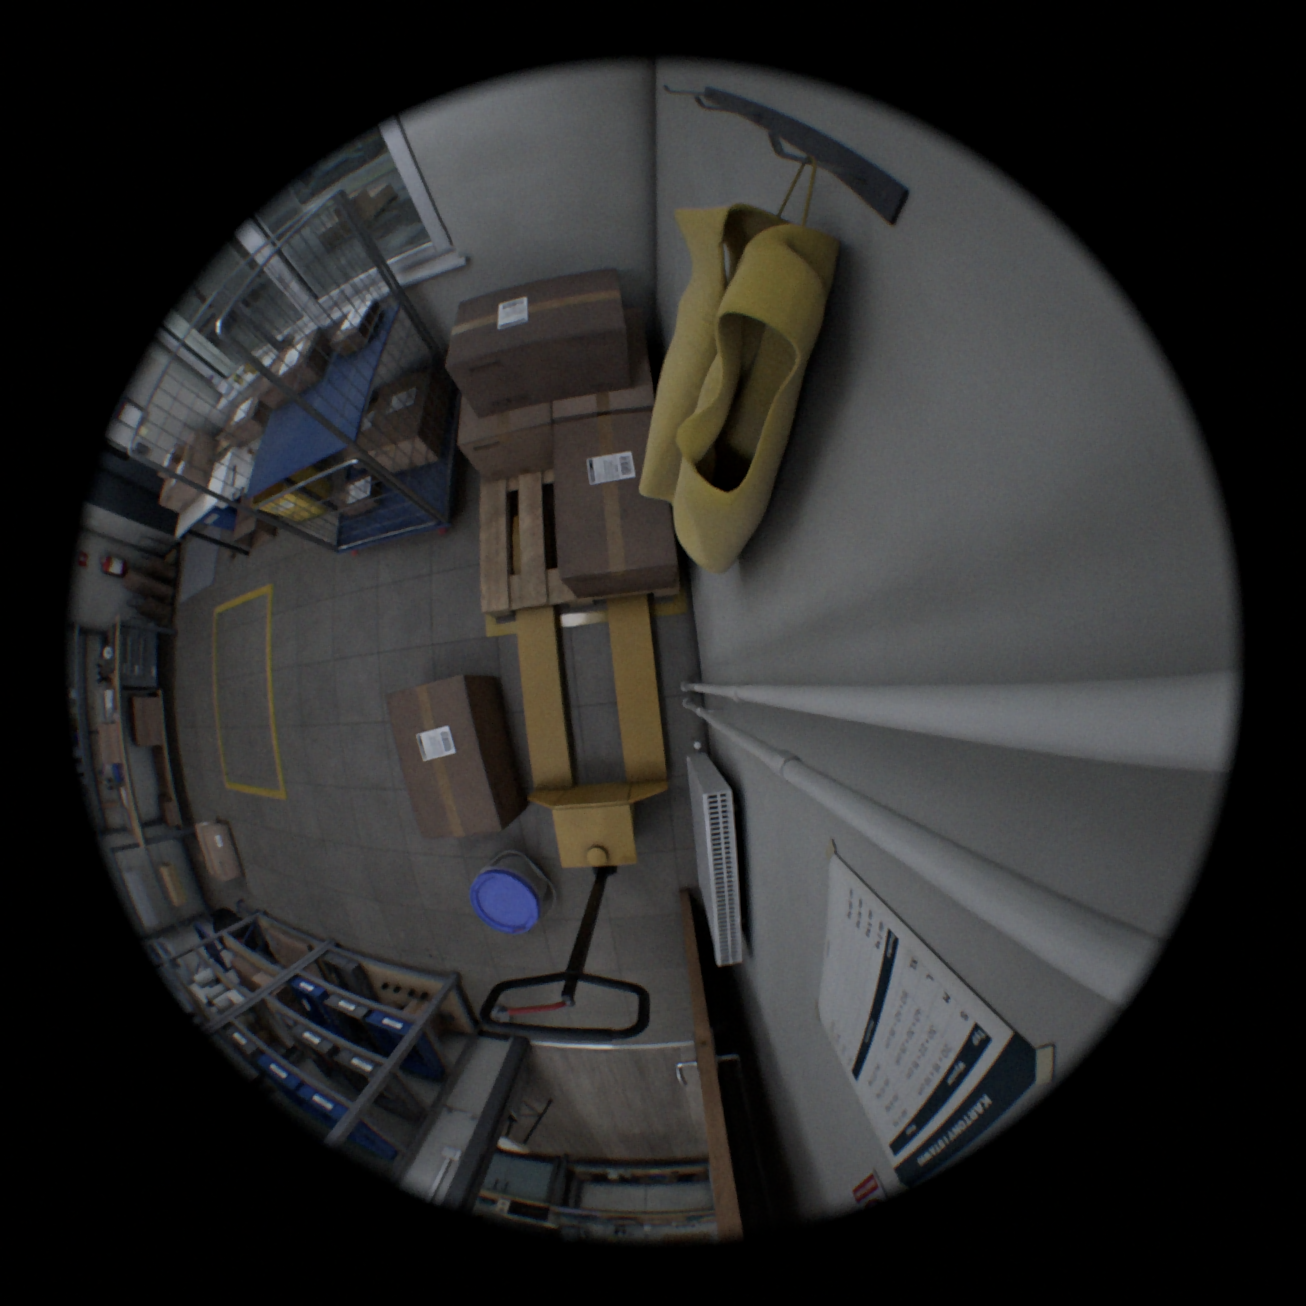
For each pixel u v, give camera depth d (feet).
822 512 1.326
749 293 0.724
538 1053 5.531
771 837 2.498
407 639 6.083
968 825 0.668
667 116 1.162
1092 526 0.320
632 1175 4.474
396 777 5.936
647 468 2.352
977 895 0.356
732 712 3.634
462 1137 2.316
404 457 5.337
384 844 5.853
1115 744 0.179
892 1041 0.737
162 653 6.100
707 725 5.712
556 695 5.746
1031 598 0.488
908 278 0.504
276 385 1.822
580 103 1.056
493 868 5.147
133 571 3.846
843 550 1.220
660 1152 5.138
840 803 0.850
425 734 4.842
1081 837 0.338
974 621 0.657
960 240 0.294
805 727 1.770
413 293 3.615
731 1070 4.485
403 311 3.633
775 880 2.413
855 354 0.846
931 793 0.827
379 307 2.947
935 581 0.774
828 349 0.975
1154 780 0.199
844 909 1.304
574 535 4.520
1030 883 0.292
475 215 2.611
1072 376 0.250
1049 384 0.307
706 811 3.374
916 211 0.334
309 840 5.831
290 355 2.873
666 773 5.947
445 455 5.712
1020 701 0.326
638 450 4.586
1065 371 0.259
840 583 1.279
